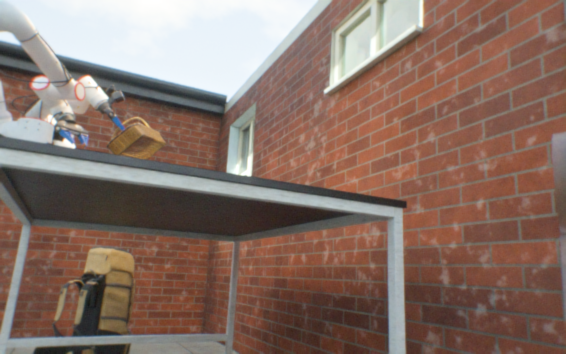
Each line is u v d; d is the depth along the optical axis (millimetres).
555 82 1388
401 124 2028
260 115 3811
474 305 1535
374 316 2013
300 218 1952
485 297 1500
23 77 4225
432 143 1827
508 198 1472
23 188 1553
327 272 2434
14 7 1514
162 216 2125
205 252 4661
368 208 1484
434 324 1685
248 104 4164
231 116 4641
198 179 1234
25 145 1052
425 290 1749
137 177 1161
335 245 2397
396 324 1449
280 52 3581
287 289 2857
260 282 3285
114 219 2341
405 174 1952
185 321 4449
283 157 3221
